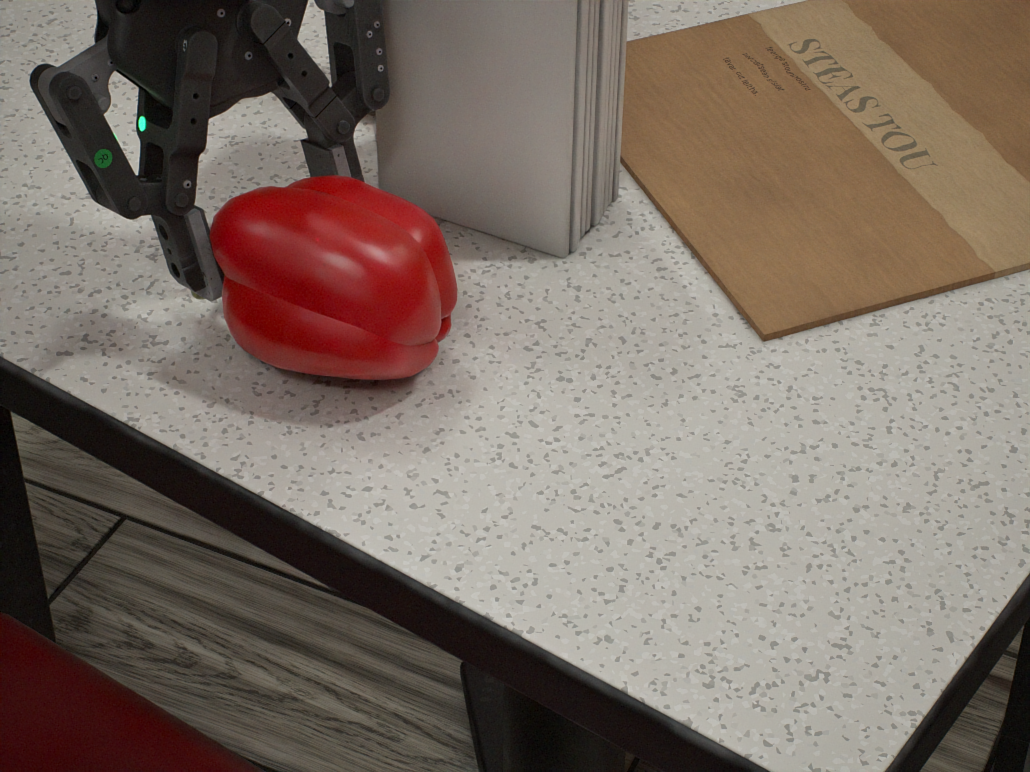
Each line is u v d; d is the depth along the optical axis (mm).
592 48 806
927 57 966
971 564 726
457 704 1645
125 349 808
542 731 1208
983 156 906
